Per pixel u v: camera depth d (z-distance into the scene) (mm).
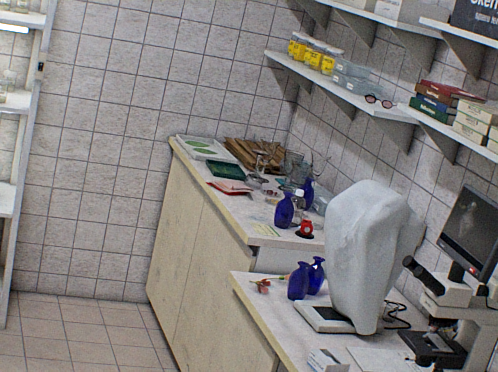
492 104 2596
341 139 3590
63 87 3729
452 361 1981
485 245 1900
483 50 2658
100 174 3920
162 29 3786
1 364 3272
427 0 3045
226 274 3064
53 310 3876
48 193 3868
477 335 2031
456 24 2456
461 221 2021
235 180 3467
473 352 2040
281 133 4141
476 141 2303
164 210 3987
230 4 3846
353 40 3595
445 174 2808
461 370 2069
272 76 4028
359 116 3458
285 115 4117
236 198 3219
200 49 3874
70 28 3651
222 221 3180
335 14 3801
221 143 4060
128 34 3744
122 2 3687
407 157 3058
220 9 3839
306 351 2336
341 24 3731
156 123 3925
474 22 2371
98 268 4073
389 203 2396
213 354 3086
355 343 2462
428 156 2923
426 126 2682
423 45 2933
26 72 3652
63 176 3865
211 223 3300
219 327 3062
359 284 2418
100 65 3751
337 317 2554
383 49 3331
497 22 2267
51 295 4027
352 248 2426
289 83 4068
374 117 2965
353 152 3470
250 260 2858
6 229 3822
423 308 2822
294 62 3689
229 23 3875
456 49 2625
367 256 2390
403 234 2460
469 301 1983
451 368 1987
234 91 3995
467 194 2033
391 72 3248
